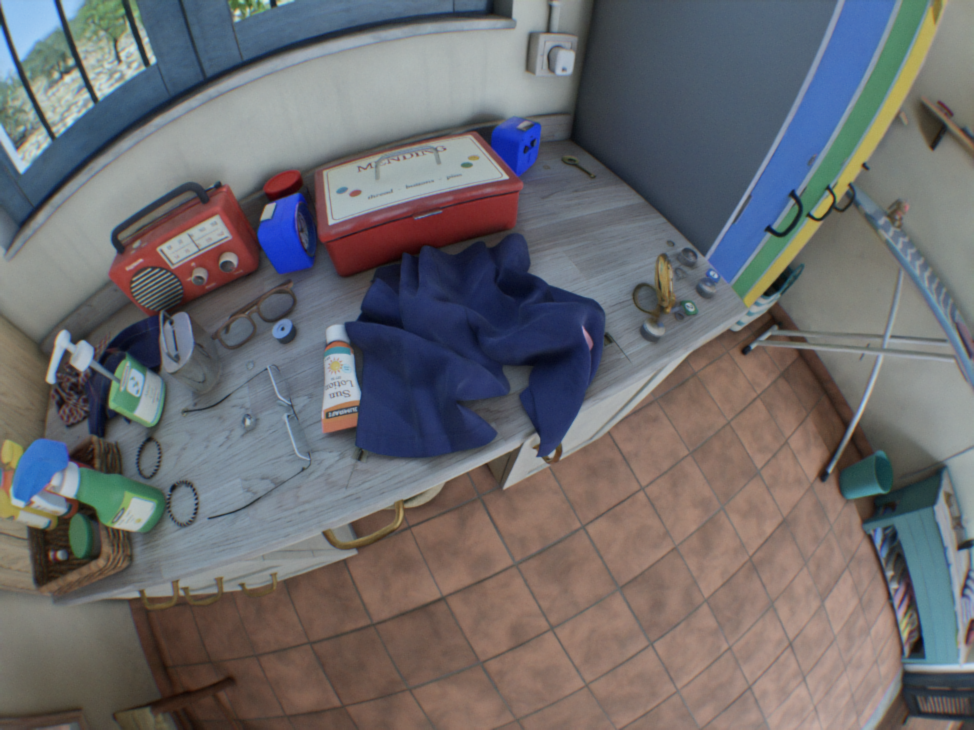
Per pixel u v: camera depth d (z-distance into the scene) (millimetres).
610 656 811
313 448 330
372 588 900
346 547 363
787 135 294
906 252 558
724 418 1213
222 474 305
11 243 158
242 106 330
